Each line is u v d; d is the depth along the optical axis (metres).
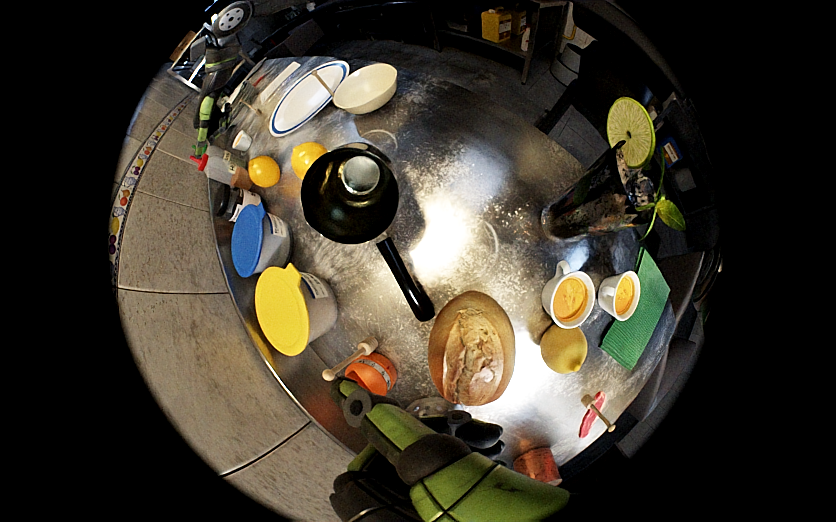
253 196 0.313
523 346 0.205
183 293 0.129
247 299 0.234
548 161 0.227
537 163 0.231
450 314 0.184
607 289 0.148
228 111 0.166
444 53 1.346
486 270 0.231
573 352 0.130
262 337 0.206
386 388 0.200
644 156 0.052
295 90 0.385
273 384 0.171
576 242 0.206
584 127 0.975
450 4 0.867
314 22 1.282
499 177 0.242
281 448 0.087
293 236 0.307
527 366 0.199
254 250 0.228
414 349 0.237
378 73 0.283
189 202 0.228
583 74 0.248
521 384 0.195
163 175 0.144
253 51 1.940
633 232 0.176
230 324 0.186
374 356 0.233
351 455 0.140
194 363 0.081
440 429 0.057
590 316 0.185
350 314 0.264
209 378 0.088
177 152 0.214
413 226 0.259
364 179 0.267
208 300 0.172
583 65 0.215
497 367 0.141
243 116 0.503
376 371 0.205
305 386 0.194
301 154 0.225
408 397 0.228
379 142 0.291
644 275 0.153
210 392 0.073
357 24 1.332
